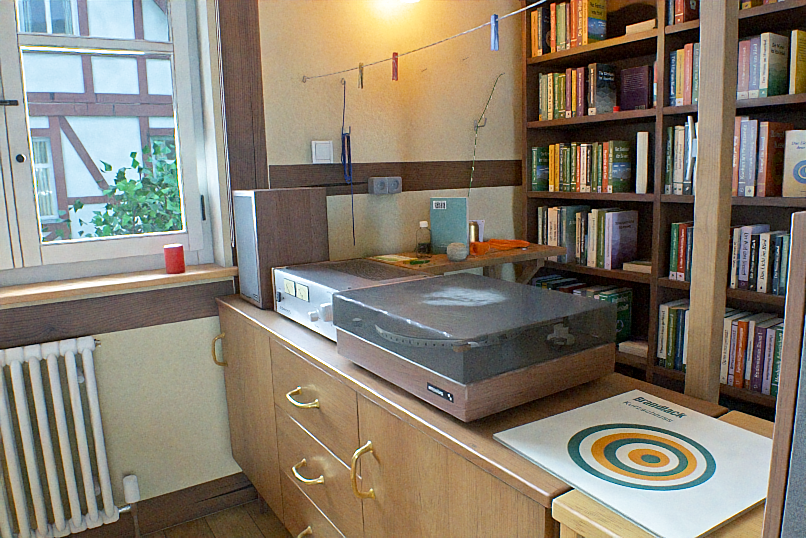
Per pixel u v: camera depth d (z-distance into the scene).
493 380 0.882
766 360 1.769
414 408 0.970
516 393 0.913
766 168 1.706
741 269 1.806
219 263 1.994
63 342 1.617
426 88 2.291
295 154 2.028
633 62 2.317
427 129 2.317
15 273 1.720
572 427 0.863
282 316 1.628
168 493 1.922
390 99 2.209
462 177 2.441
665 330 2.045
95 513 1.682
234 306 1.771
